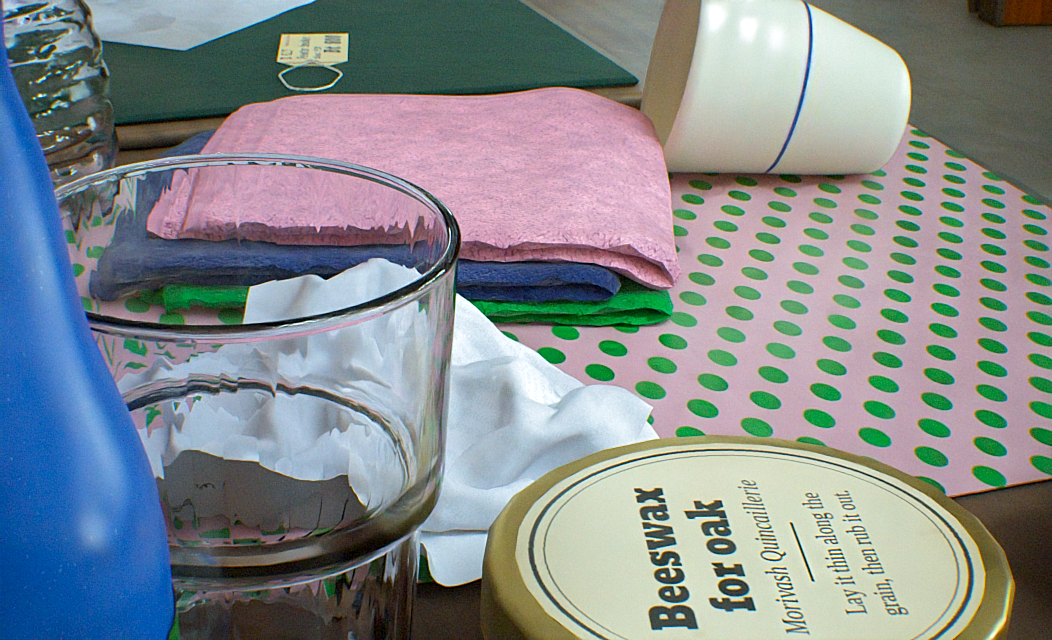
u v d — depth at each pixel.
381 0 0.827
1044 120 3.412
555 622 0.284
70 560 0.209
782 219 0.576
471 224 0.487
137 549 0.218
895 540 0.310
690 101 0.572
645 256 0.482
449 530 0.375
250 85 0.680
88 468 0.212
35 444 0.207
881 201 0.597
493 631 0.294
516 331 0.483
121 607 0.216
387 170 0.531
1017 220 0.584
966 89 3.608
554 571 0.299
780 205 0.589
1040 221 0.584
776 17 0.581
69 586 0.209
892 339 0.484
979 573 0.299
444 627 0.346
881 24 4.152
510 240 0.480
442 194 0.511
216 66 0.707
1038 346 0.482
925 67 3.769
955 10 4.360
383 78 0.692
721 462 0.338
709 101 0.573
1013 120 3.399
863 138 0.594
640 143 0.574
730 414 0.438
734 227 0.567
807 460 0.339
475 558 0.365
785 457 0.340
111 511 0.214
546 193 0.514
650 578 0.297
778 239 0.558
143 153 0.632
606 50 0.789
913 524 0.316
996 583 0.296
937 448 0.422
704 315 0.497
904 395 0.450
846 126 0.590
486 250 0.485
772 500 0.324
